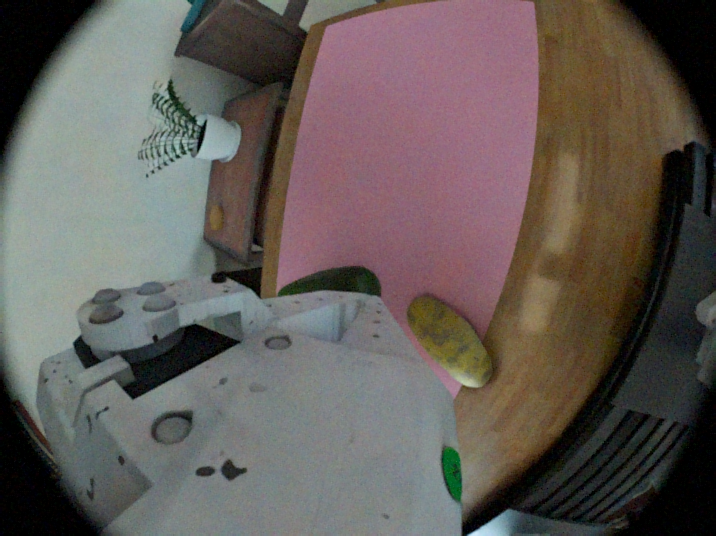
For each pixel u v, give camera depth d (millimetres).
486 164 174
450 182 193
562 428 152
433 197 204
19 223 223
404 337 56
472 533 162
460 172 187
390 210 228
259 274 1038
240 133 622
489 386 195
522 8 113
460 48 160
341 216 259
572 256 147
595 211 131
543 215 157
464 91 170
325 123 255
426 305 195
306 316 65
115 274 577
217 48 470
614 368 121
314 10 424
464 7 143
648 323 98
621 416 94
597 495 91
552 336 161
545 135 143
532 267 167
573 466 113
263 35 428
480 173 178
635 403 84
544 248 160
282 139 300
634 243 112
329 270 233
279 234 322
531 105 142
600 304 135
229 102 661
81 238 438
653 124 79
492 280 185
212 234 775
